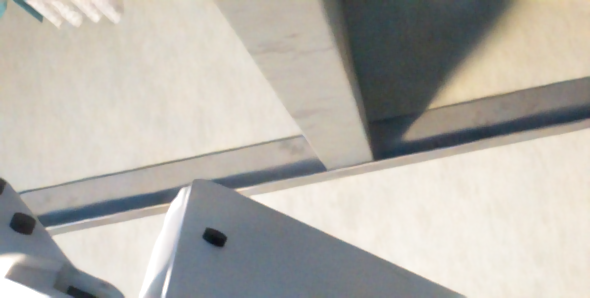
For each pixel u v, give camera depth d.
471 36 0.665
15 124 0.689
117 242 0.669
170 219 0.215
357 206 0.656
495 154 0.652
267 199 0.663
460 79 0.661
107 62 0.689
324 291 0.182
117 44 0.690
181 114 0.677
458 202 0.649
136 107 0.682
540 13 0.663
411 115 0.657
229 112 0.674
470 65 0.662
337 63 0.378
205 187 0.210
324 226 0.656
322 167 0.658
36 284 0.151
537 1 0.664
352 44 0.673
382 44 0.670
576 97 0.648
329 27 0.333
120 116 0.682
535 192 0.645
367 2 0.676
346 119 0.484
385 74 0.667
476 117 0.653
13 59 0.696
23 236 0.160
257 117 0.672
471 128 0.652
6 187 0.177
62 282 0.160
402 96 0.664
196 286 0.154
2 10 0.539
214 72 0.680
